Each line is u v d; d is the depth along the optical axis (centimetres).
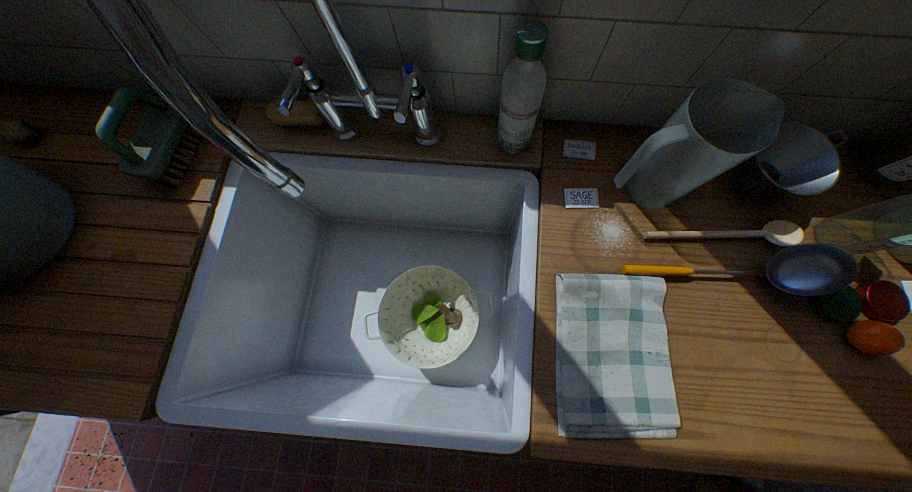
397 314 57.6
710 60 32.6
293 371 58.2
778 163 39.3
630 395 34.6
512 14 29.4
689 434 34.2
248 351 47.2
